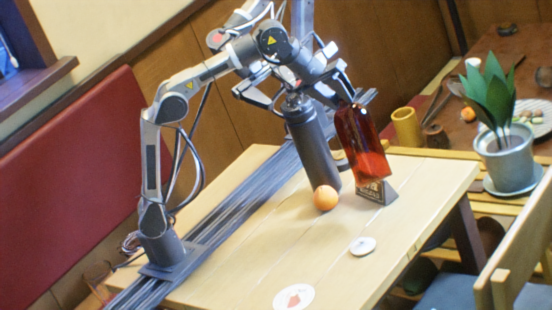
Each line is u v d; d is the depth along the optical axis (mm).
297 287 2002
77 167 2735
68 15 2740
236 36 2235
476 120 3069
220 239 2256
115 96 2821
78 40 2772
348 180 2302
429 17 4123
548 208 1877
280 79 2248
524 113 2952
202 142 3166
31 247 2634
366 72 3809
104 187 2811
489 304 1702
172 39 3041
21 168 2595
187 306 2100
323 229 2159
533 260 1851
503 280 1640
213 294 2091
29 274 2633
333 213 2201
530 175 2434
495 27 3604
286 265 2089
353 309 1879
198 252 2208
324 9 3592
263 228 2251
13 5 2607
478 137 2479
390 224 2083
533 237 1832
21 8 2610
